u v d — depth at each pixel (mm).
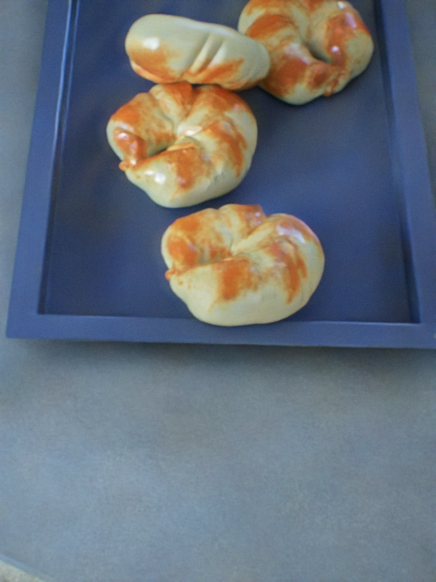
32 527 687
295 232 754
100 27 942
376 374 754
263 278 719
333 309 782
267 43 878
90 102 892
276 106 894
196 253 755
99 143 867
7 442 719
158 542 683
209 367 755
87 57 921
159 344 764
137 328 739
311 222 826
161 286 791
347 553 681
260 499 700
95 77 908
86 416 731
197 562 676
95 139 869
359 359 761
